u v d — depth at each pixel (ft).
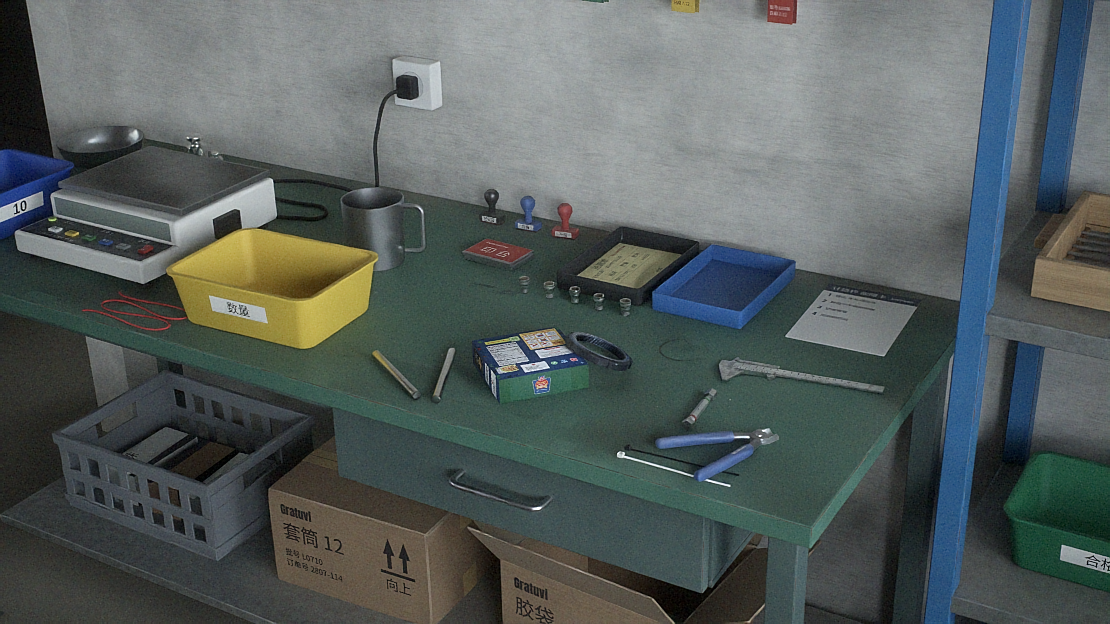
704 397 6.275
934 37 6.791
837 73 7.111
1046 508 6.869
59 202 8.041
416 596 8.137
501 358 6.476
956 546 6.183
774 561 5.726
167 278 7.676
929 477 7.473
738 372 6.526
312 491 8.345
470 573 8.479
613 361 6.474
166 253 7.597
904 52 6.894
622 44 7.679
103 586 9.573
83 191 8.007
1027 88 6.656
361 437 6.708
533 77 8.055
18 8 25.151
